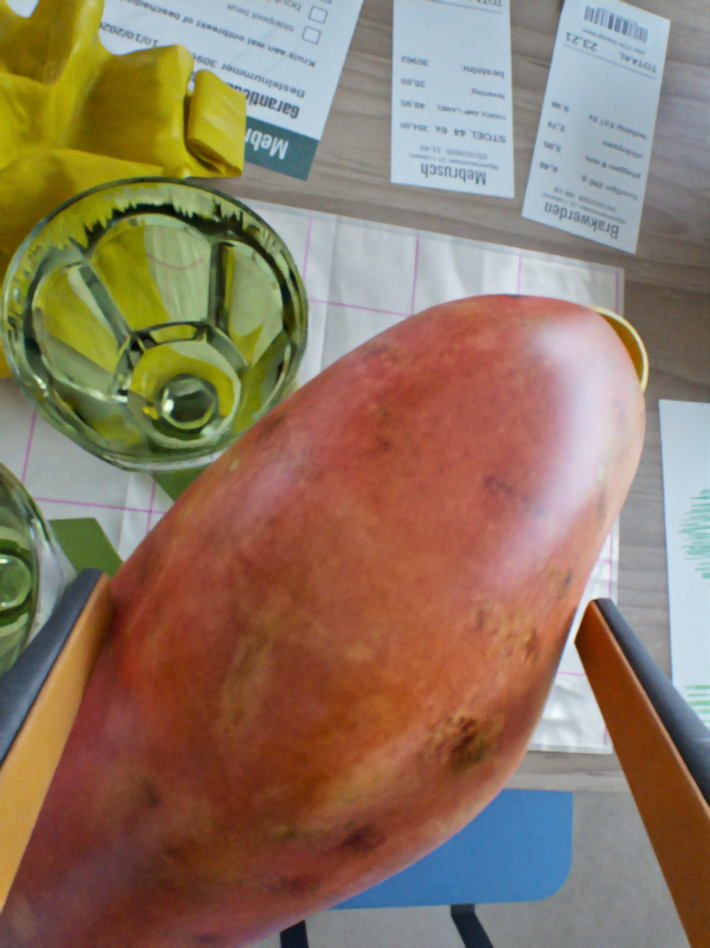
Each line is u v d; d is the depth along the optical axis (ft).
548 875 2.076
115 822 0.322
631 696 0.307
